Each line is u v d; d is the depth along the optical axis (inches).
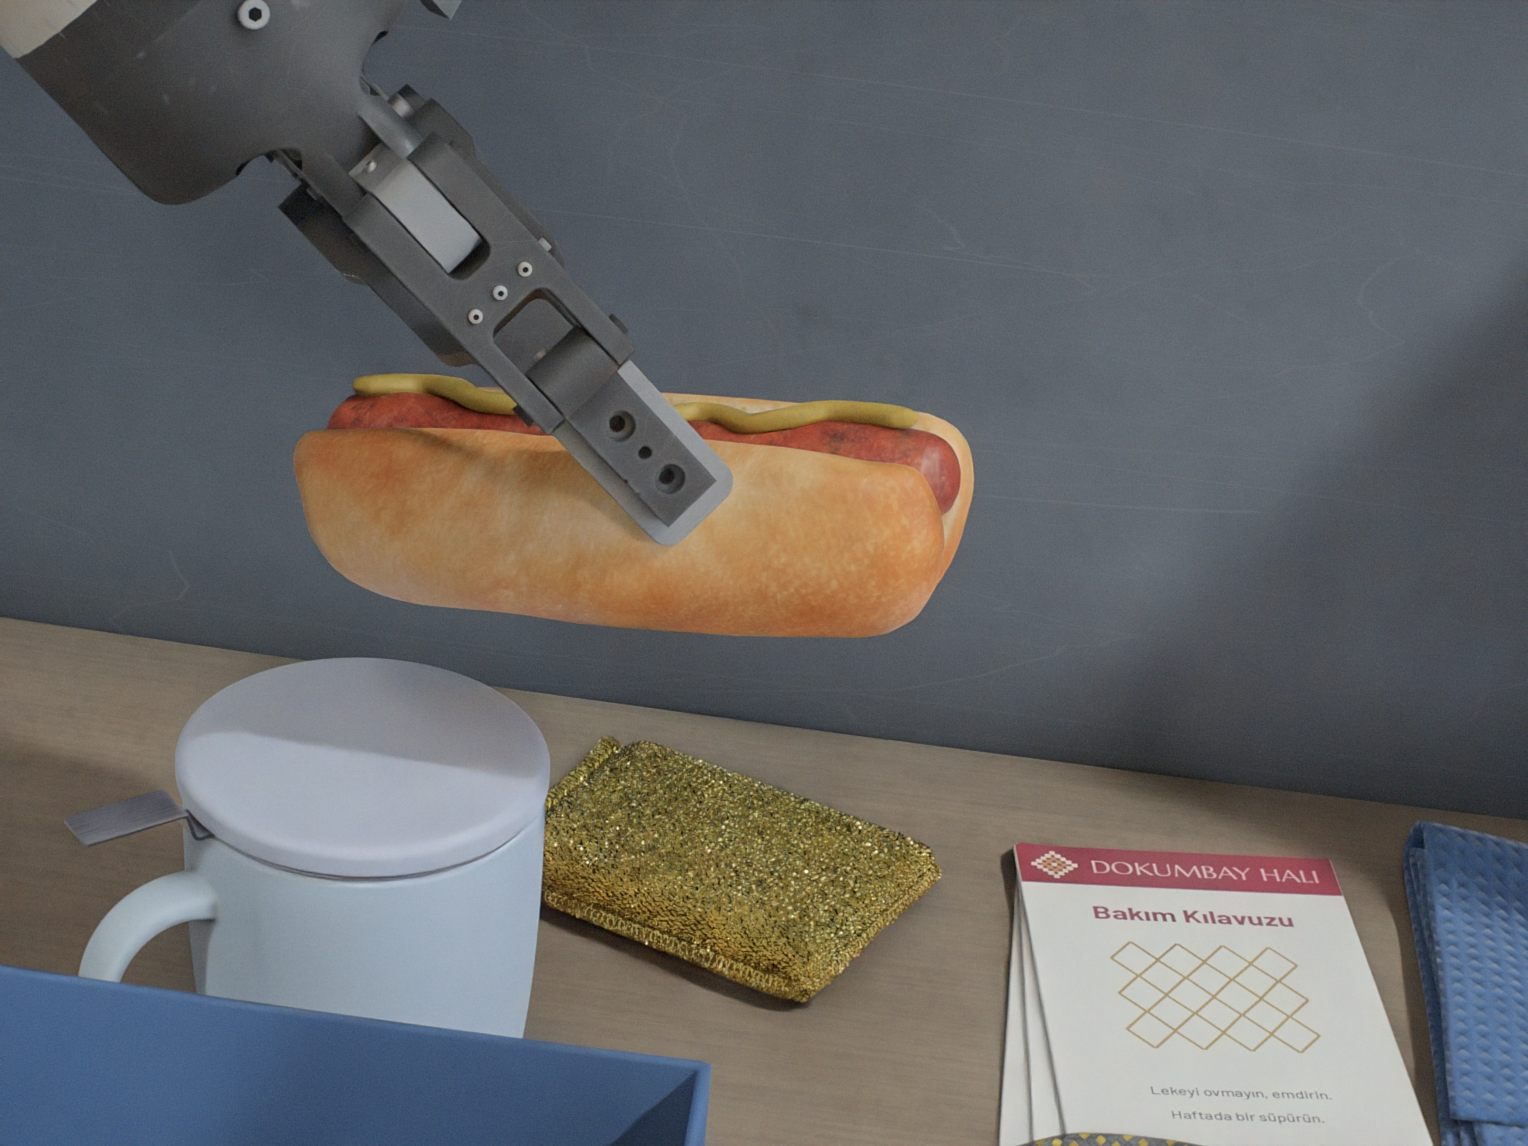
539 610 22.25
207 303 31.32
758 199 29.84
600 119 29.64
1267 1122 26.01
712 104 29.39
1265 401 30.17
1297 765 32.32
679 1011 27.37
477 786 23.42
